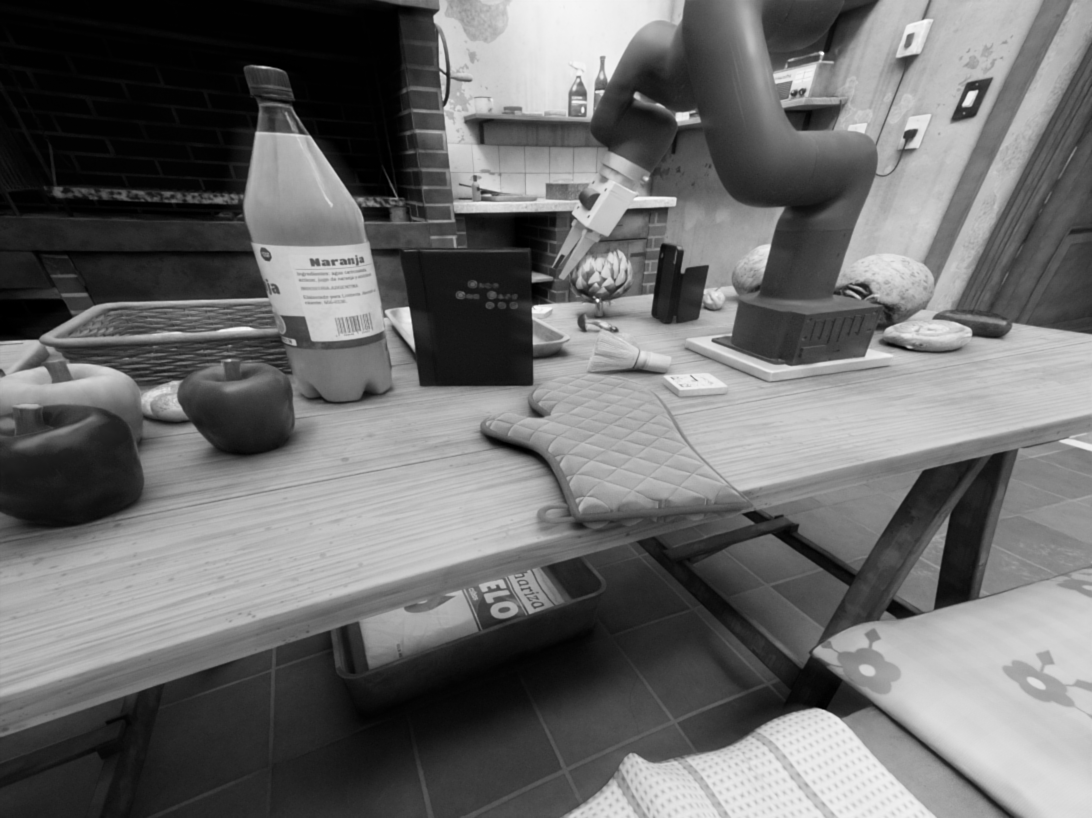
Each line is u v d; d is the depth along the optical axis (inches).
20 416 14.64
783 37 24.78
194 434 20.93
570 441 17.99
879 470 19.25
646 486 15.28
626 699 40.07
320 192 20.04
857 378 26.42
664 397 24.30
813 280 26.25
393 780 35.45
